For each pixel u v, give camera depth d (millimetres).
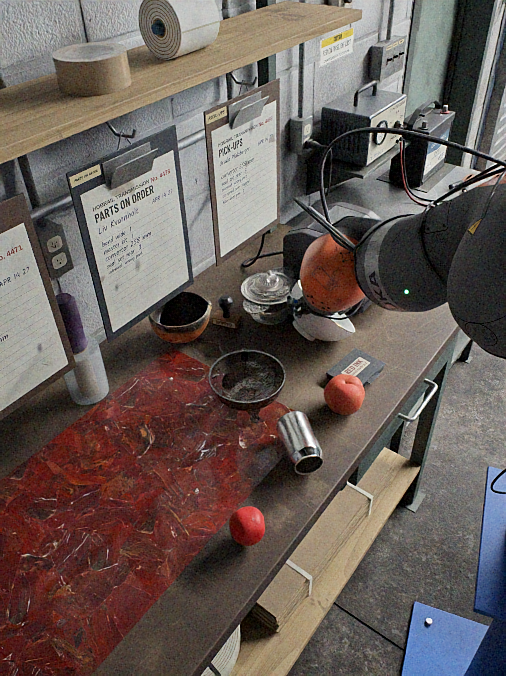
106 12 1109
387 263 781
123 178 906
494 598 1036
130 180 926
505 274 588
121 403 1254
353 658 1691
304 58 1626
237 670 1467
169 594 930
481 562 1089
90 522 1032
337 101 1824
